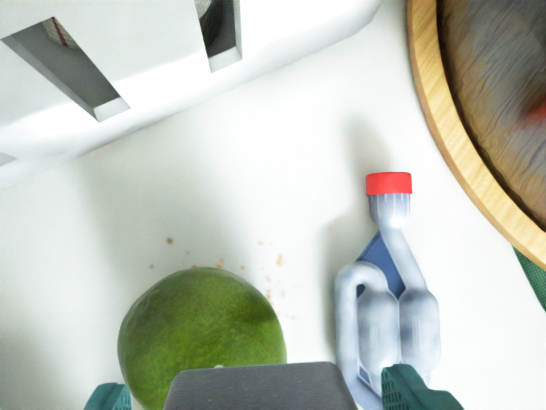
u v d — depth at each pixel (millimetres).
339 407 86
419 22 288
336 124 296
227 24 292
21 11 145
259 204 291
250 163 292
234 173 292
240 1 197
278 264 287
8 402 279
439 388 285
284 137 294
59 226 287
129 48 193
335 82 298
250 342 221
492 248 292
